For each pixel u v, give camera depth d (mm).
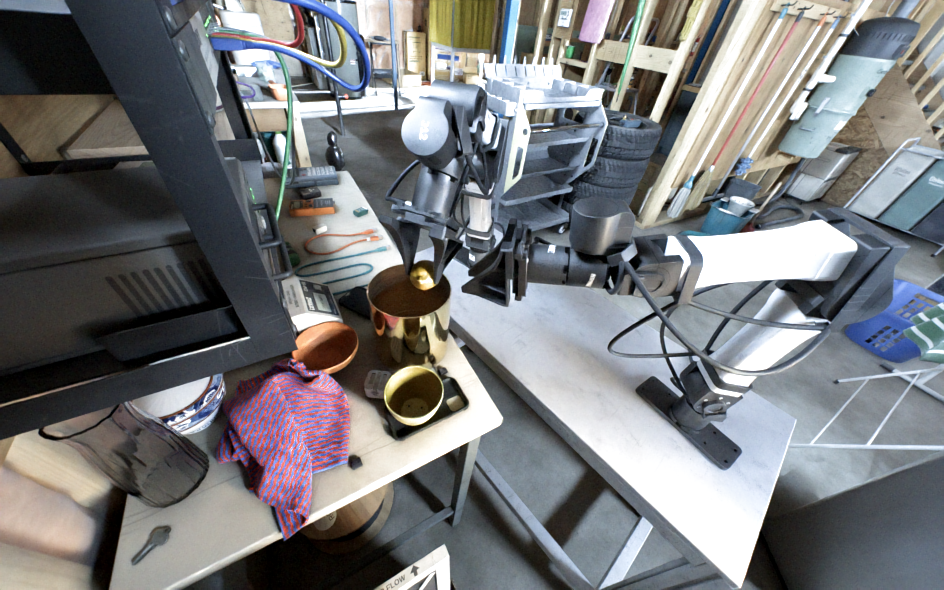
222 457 494
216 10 5462
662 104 2463
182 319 255
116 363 260
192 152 180
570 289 976
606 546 1090
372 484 501
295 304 646
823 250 374
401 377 585
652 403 691
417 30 6840
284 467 474
